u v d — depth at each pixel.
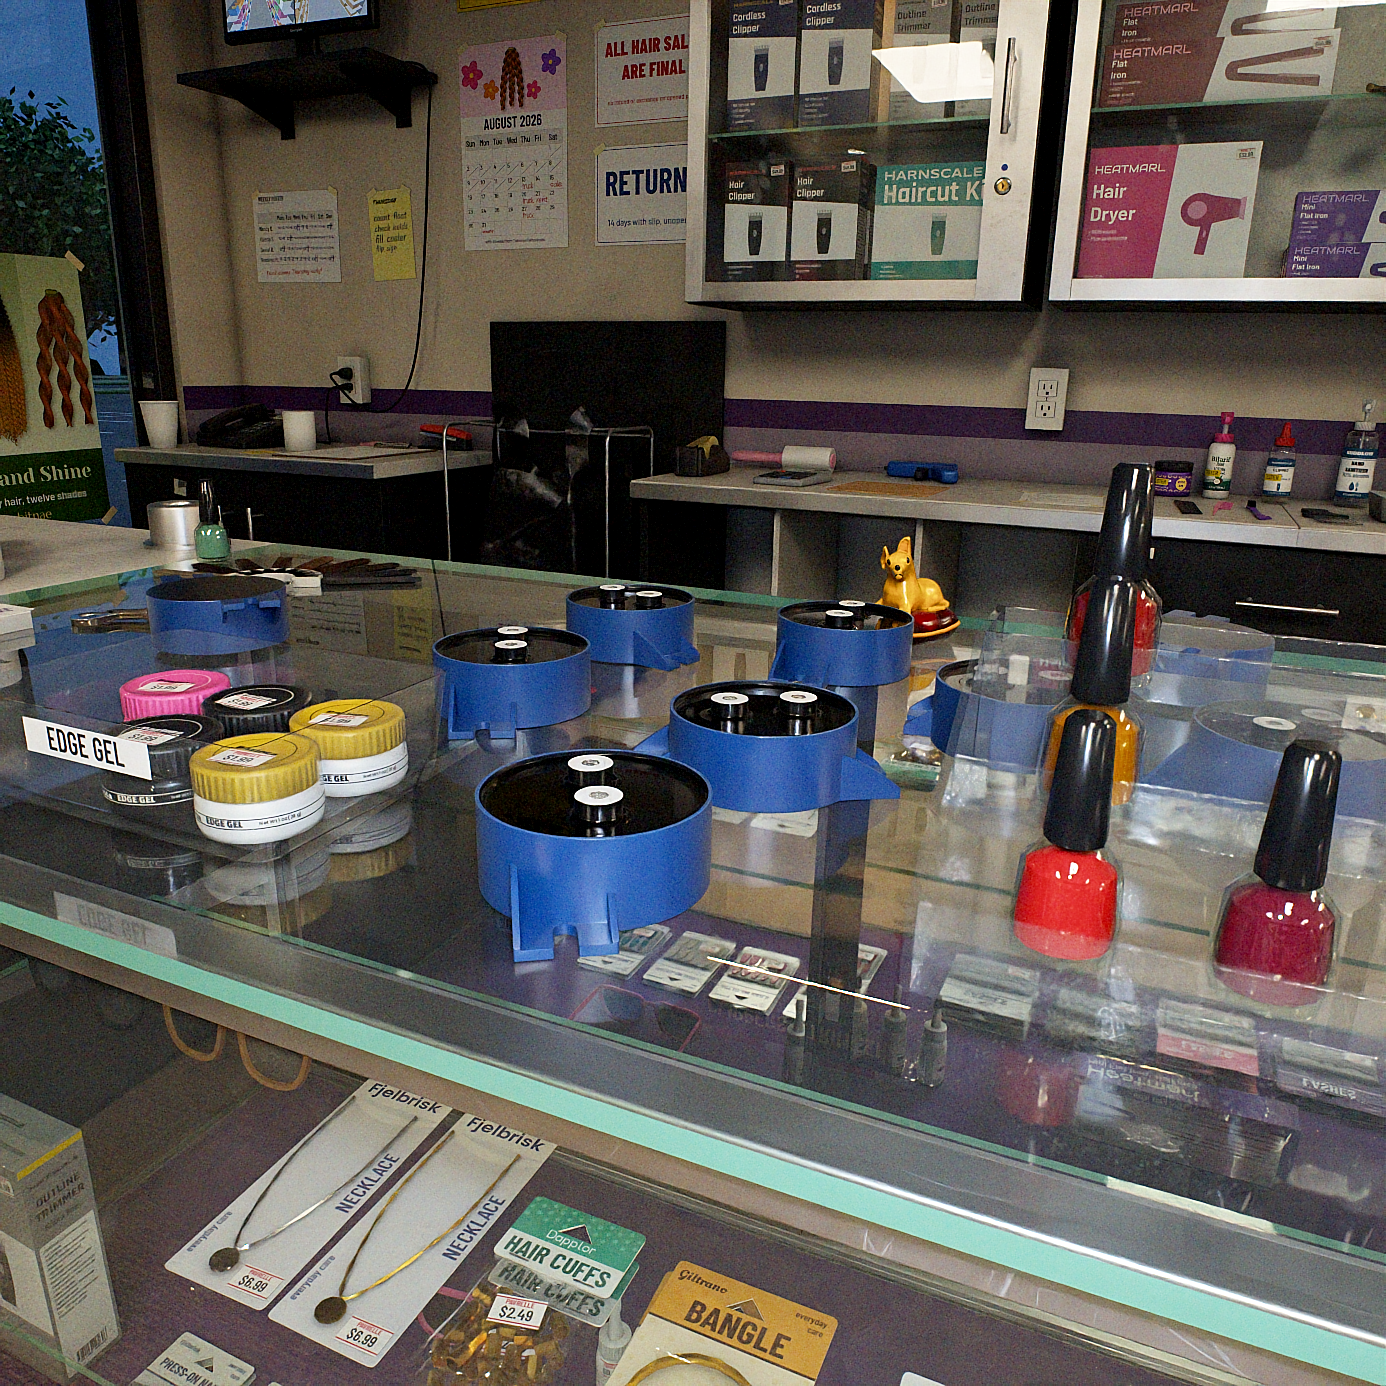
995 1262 0.246
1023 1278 0.244
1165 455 1.979
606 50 2.211
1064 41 1.813
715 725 0.460
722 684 0.511
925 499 1.750
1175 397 1.947
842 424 2.216
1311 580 1.557
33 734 0.409
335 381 2.585
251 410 2.655
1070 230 1.692
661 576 2.096
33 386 2.416
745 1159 0.253
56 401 2.472
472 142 2.392
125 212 2.550
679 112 2.183
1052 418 2.007
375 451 2.446
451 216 2.465
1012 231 1.727
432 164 2.450
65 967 0.375
